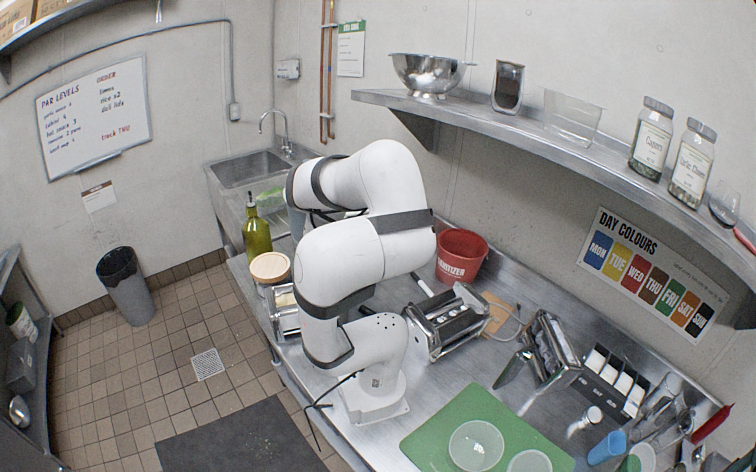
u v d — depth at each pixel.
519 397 0.599
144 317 1.658
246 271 0.968
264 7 1.578
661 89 0.373
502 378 0.592
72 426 0.782
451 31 0.808
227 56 1.623
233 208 1.337
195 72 1.531
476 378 0.661
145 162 1.572
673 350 0.471
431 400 0.614
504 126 0.531
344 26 1.177
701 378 0.354
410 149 1.164
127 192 1.552
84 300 1.498
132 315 1.572
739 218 0.243
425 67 0.674
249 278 0.940
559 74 0.603
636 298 0.585
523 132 0.502
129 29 1.031
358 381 0.574
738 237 0.214
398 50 1.014
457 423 0.548
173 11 1.177
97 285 1.569
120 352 1.415
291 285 0.782
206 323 1.803
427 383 0.655
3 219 0.736
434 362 0.690
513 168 0.840
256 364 1.593
